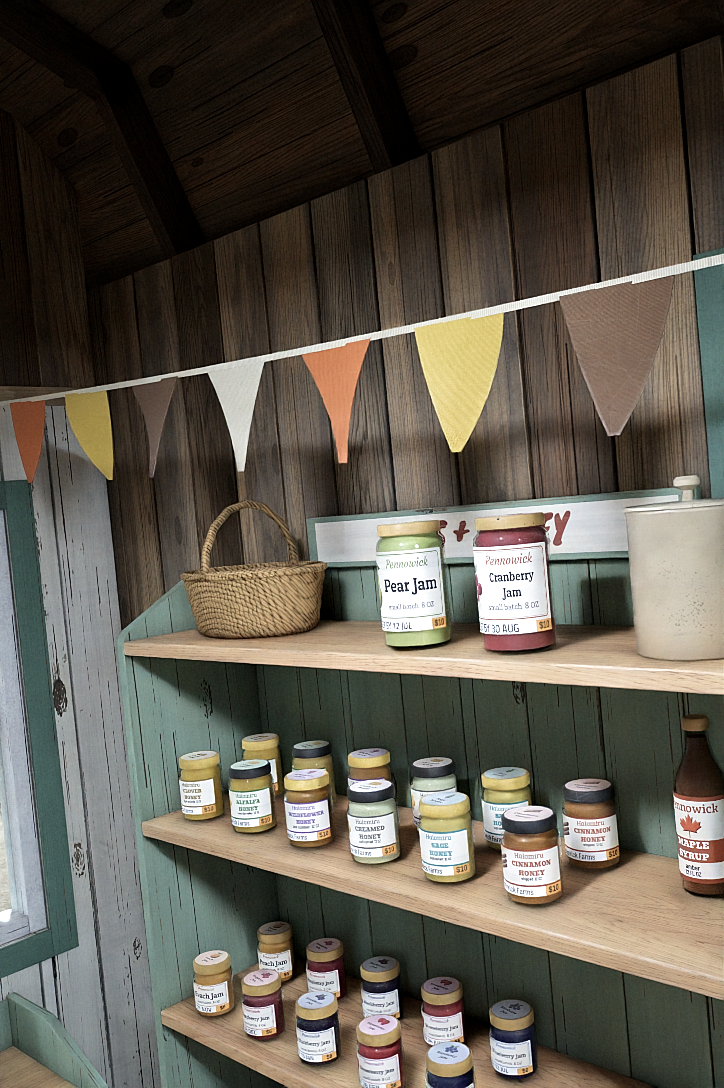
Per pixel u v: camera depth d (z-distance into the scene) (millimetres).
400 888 1375
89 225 2334
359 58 1608
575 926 1206
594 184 1402
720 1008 1369
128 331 2214
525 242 1488
